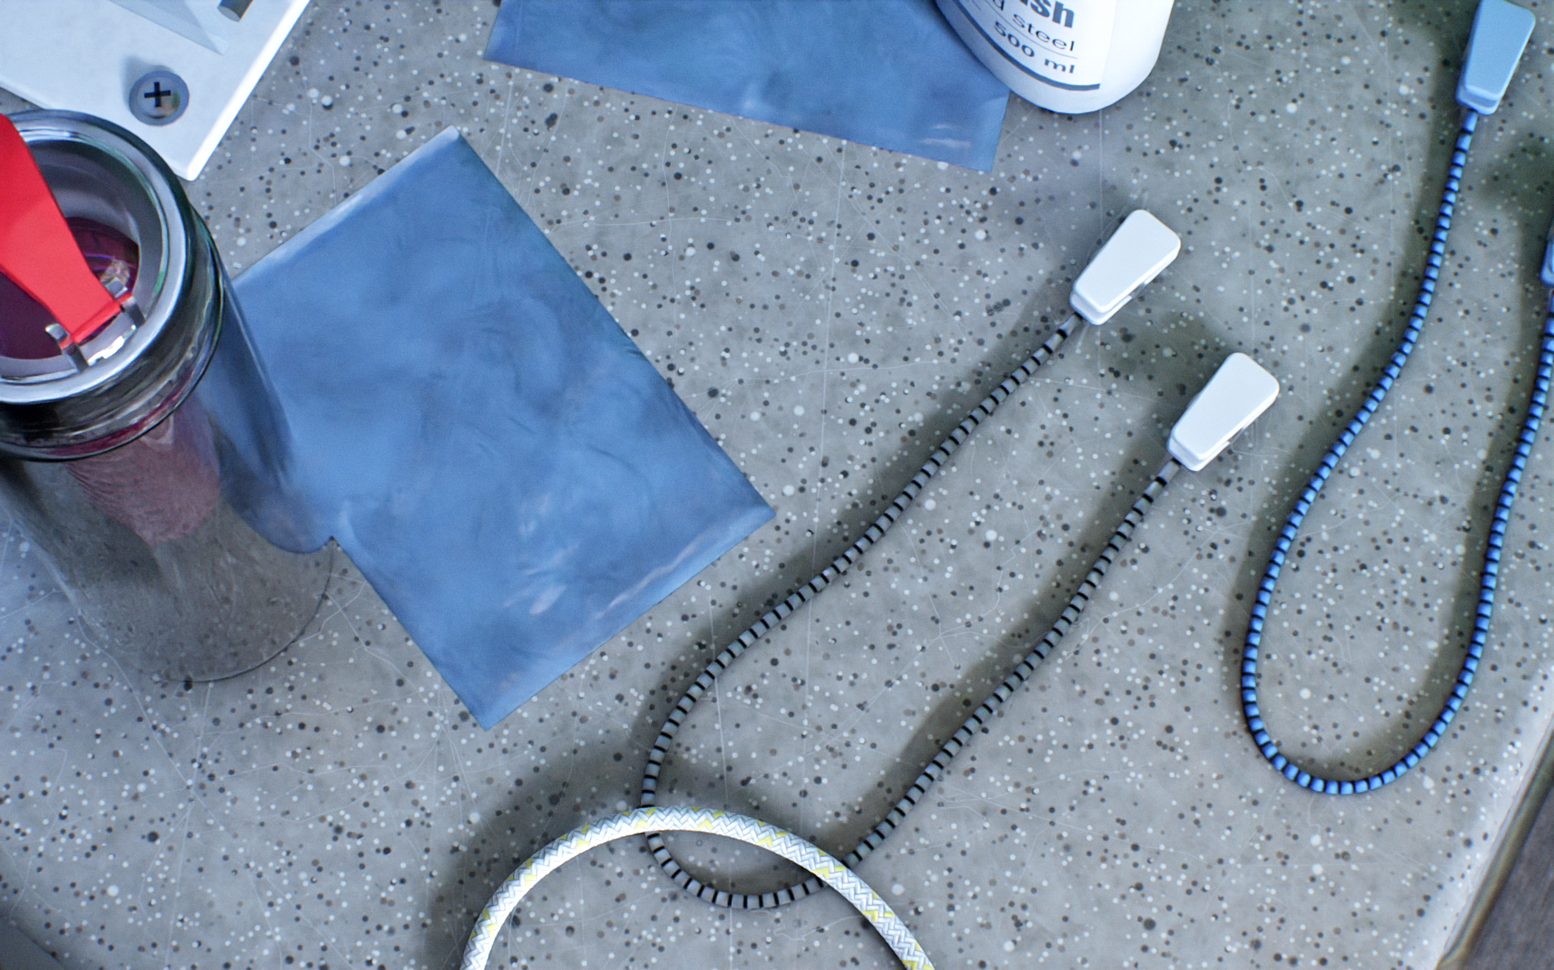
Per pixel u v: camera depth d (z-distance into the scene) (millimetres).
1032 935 858
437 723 877
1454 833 865
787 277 915
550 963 856
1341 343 908
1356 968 854
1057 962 855
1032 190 923
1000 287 914
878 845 865
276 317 913
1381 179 923
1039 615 885
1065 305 912
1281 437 900
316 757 874
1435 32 938
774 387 905
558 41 939
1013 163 926
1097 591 886
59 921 861
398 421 903
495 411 904
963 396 904
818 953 857
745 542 892
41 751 875
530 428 902
